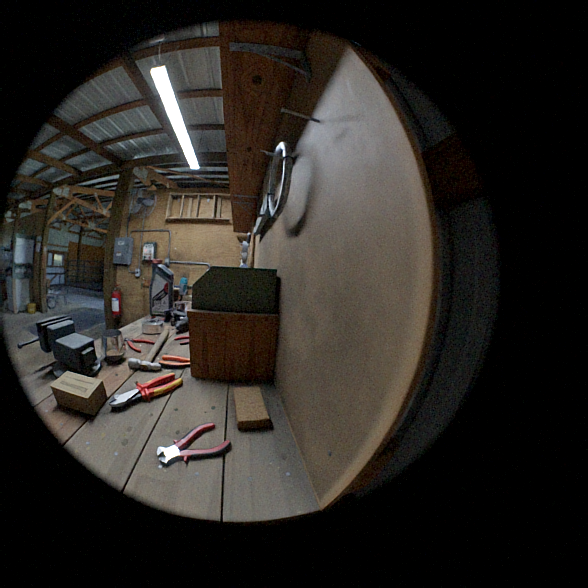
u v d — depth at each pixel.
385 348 0.095
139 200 1.882
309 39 0.128
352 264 0.150
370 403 0.093
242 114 0.416
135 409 0.240
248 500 0.096
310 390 0.201
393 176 0.088
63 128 0.775
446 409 0.087
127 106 0.983
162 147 2.026
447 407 0.087
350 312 0.147
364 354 0.117
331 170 0.182
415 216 0.075
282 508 0.080
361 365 0.117
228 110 0.398
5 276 1.321
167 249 2.234
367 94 0.083
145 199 1.990
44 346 0.243
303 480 0.124
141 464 0.122
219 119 1.510
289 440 0.213
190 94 1.033
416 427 0.120
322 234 0.217
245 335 0.417
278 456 0.178
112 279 2.170
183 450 0.169
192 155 1.397
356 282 0.143
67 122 0.802
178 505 0.073
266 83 0.288
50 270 4.701
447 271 0.152
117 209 2.168
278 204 0.325
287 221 0.394
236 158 0.679
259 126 0.471
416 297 0.075
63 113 0.645
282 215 0.444
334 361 0.160
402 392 0.068
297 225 0.322
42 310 2.010
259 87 0.304
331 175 0.183
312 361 0.213
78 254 6.551
